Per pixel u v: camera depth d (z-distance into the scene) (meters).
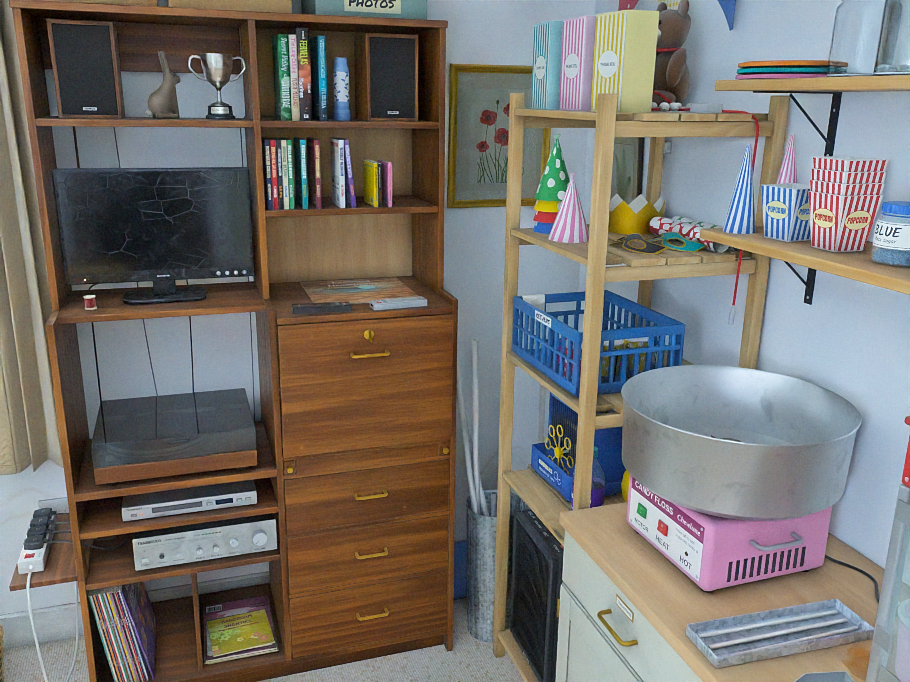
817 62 1.643
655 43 1.818
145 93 2.427
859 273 1.460
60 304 2.233
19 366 2.374
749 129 1.899
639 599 1.656
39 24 2.266
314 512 2.449
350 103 2.586
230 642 2.583
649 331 2.063
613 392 2.091
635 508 1.866
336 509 2.469
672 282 2.463
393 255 2.763
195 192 2.305
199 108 2.483
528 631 2.507
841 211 1.578
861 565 1.789
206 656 2.537
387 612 2.593
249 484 2.445
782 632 1.543
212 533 2.389
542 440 2.949
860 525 1.838
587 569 1.895
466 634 2.825
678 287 2.435
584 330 1.926
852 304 1.810
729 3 2.064
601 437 2.299
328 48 2.522
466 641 2.789
